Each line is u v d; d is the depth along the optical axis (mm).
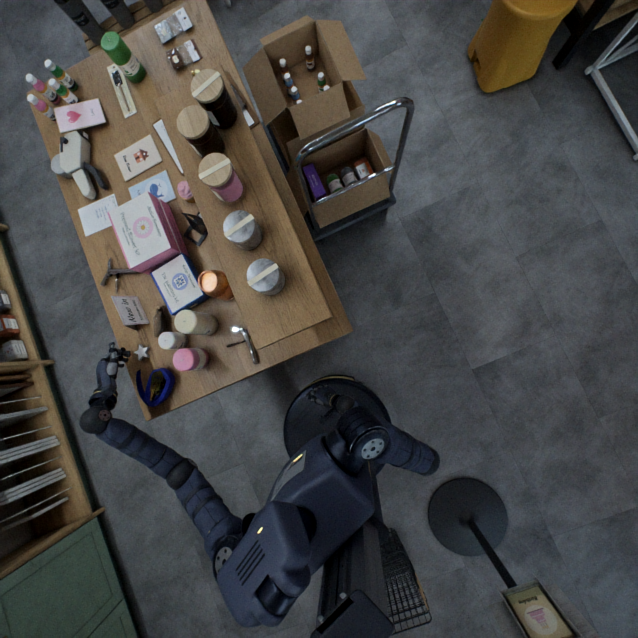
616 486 1537
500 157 1681
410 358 1689
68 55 2054
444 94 1735
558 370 1595
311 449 843
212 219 756
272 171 996
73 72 1106
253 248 733
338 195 1405
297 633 1693
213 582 1764
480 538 1409
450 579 1611
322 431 1469
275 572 474
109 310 1044
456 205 1698
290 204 983
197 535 1789
